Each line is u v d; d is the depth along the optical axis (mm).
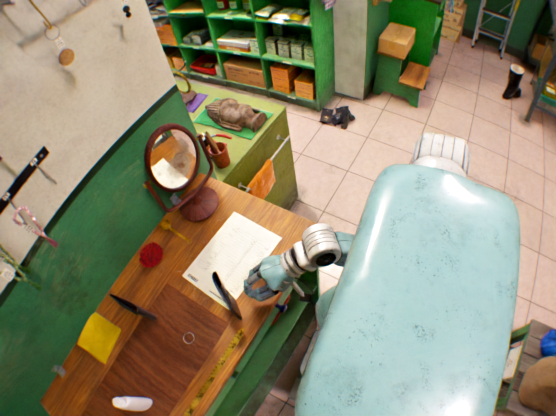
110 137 673
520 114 2232
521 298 1473
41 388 657
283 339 1161
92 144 633
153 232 930
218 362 714
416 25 2091
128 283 847
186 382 690
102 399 663
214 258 864
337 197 1953
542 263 1554
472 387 286
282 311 840
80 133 591
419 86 2149
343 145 2173
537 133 2105
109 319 791
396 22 2165
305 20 1787
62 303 685
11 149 445
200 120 1402
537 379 807
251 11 1873
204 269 850
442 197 423
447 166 480
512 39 2609
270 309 779
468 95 2380
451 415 275
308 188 2009
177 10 2184
